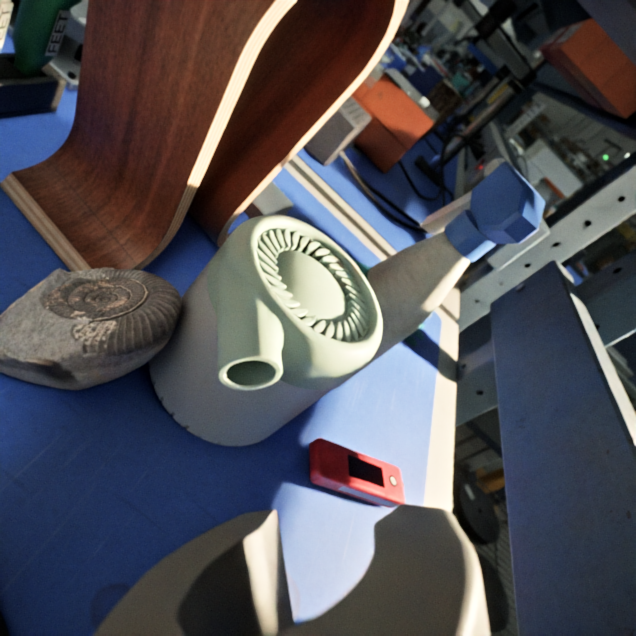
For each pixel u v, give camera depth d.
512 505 0.311
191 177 0.255
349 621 0.085
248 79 0.330
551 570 0.256
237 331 0.197
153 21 0.217
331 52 0.310
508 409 0.390
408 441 0.418
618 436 0.284
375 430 0.397
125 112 0.261
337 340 0.235
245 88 0.331
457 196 1.251
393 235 0.726
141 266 0.308
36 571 0.192
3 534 0.193
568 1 1.768
